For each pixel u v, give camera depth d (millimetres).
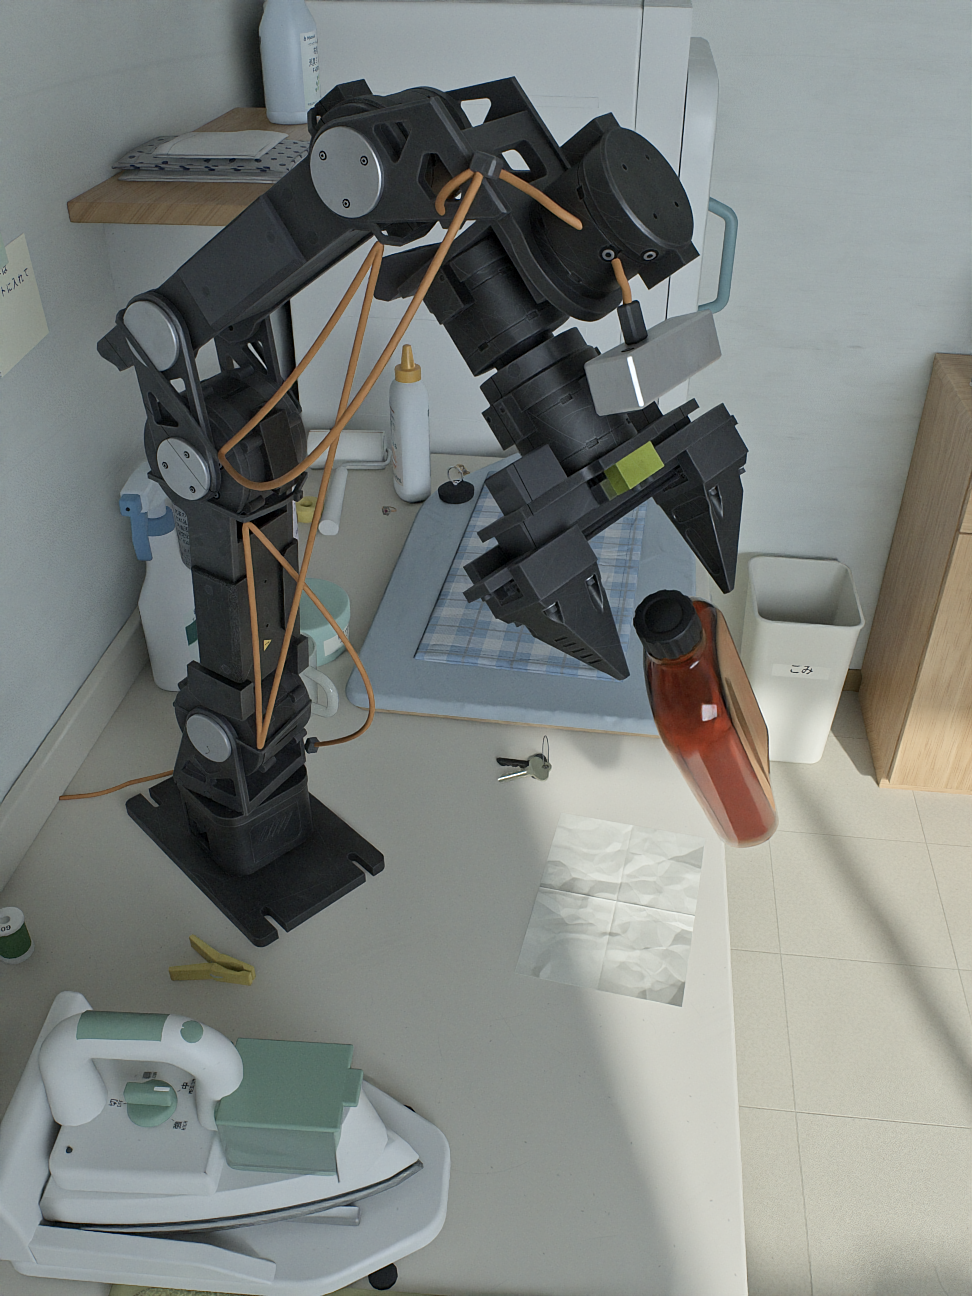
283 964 838
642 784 1005
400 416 1368
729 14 1779
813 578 2301
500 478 521
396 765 1024
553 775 1014
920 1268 1463
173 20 1114
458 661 1109
